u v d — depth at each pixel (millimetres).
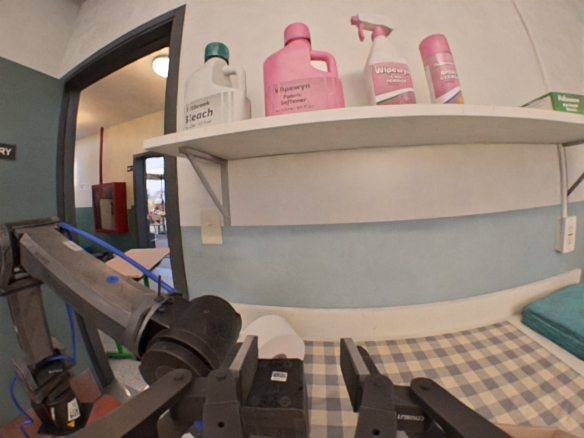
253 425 95
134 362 1043
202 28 551
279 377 119
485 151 388
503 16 342
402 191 439
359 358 77
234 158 512
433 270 422
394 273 443
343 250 470
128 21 637
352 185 465
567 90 296
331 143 400
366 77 341
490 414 148
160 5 597
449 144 411
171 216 564
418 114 237
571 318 182
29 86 552
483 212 392
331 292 477
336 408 257
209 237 540
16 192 537
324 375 338
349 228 467
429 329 401
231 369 72
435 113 232
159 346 93
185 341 97
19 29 474
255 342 99
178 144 329
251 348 90
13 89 480
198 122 372
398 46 431
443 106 229
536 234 348
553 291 305
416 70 424
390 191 446
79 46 727
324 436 207
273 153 479
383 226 450
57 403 146
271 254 509
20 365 126
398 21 427
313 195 485
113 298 118
